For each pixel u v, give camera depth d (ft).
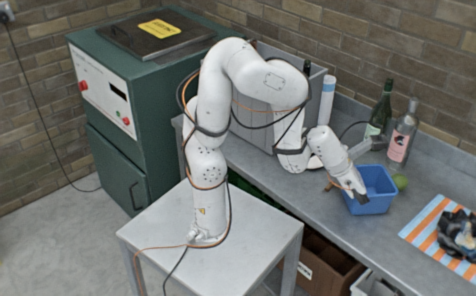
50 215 8.317
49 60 7.483
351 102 5.871
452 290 3.794
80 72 6.773
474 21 4.301
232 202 4.573
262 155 5.304
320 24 5.780
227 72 3.161
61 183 8.877
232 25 7.144
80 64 6.613
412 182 4.914
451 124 4.965
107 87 6.176
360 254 4.121
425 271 3.953
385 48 5.198
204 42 6.390
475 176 4.961
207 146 3.497
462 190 4.809
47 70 7.541
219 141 3.482
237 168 5.159
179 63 5.923
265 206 4.527
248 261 3.967
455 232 4.102
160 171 6.685
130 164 6.713
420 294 3.762
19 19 6.832
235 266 3.923
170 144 6.556
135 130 6.086
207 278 3.821
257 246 4.106
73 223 8.153
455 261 4.038
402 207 4.599
